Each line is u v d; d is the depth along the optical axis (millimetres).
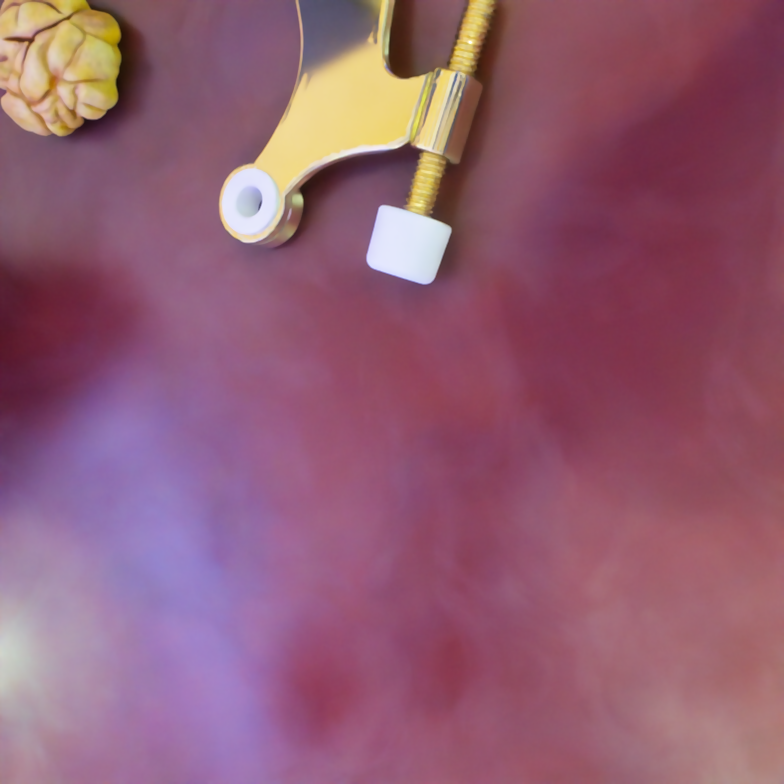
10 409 263
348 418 230
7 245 260
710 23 199
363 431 229
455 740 227
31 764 268
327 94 218
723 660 206
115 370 251
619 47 205
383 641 231
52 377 258
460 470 222
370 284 226
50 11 235
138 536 252
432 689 228
